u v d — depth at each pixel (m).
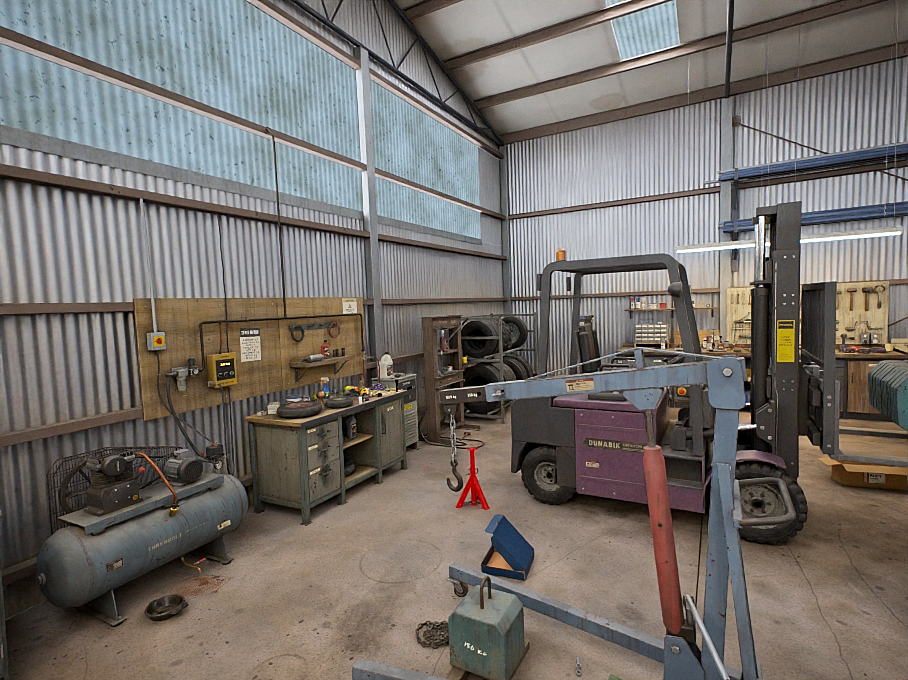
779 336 3.560
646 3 6.321
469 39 7.201
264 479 4.377
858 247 7.282
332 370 5.337
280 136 4.745
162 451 3.856
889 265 7.137
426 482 4.995
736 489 1.944
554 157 9.281
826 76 7.312
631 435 3.892
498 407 7.698
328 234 5.461
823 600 2.907
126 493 3.052
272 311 4.624
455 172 8.110
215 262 4.249
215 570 3.476
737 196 7.802
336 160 5.473
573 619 2.540
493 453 5.869
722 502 1.785
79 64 3.292
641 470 3.877
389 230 6.490
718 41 6.896
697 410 3.677
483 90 8.354
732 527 1.765
